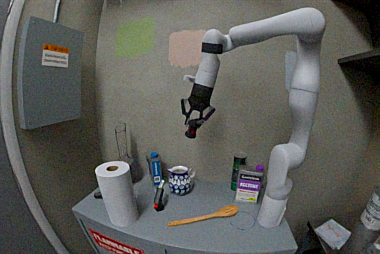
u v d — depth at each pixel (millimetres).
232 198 663
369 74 512
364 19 426
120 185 436
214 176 821
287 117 689
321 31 249
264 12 597
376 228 283
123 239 448
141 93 800
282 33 320
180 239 430
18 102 351
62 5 442
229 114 742
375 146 520
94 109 866
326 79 602
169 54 732
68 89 564
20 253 227
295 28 286
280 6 569
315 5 514
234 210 559
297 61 361
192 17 670
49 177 518
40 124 426
